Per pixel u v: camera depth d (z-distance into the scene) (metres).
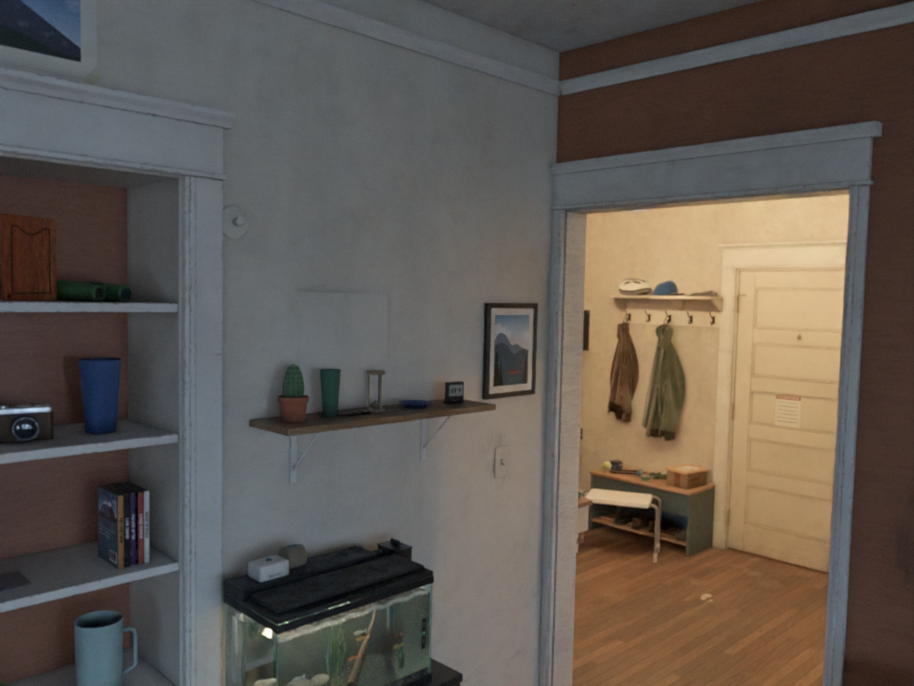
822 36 2.326
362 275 2.429
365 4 2.374
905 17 2.167
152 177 2.003
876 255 2.249
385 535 2.560
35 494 2.114
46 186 2.086
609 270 6.424
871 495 2.279
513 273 2.922
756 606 4.696
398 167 2.503
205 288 2.047
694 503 5.591
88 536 2.219
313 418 2.223
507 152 2.858
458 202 2.699
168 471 2.097
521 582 3.067
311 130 2.268
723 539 5.761
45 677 2.127
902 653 2.234
